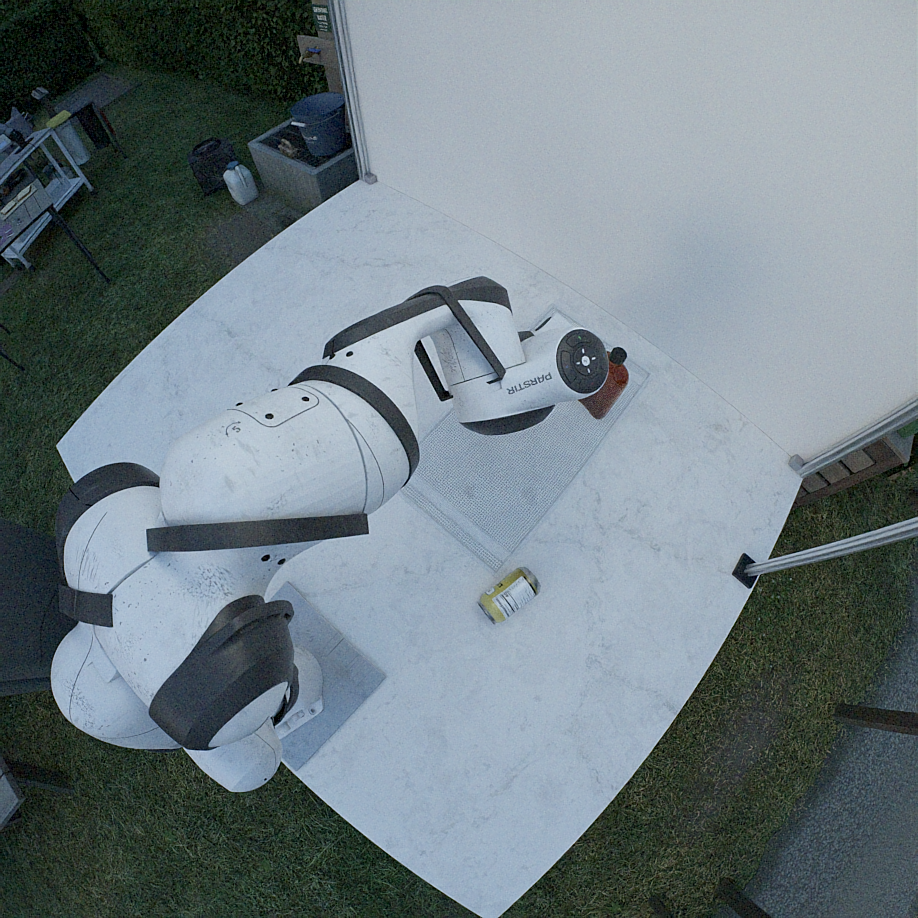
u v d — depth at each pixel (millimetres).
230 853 1179
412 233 1179
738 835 1208
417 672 794
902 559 1589
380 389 295
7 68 2783
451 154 989
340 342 324
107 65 4002
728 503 911
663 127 599
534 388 450
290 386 282
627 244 873
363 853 1229
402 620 828
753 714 1392
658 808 1276
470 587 852
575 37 550
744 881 1121
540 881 1190
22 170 2167
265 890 1141
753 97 449
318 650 795
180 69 3072
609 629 822
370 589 848
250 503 216
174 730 191
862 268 517
